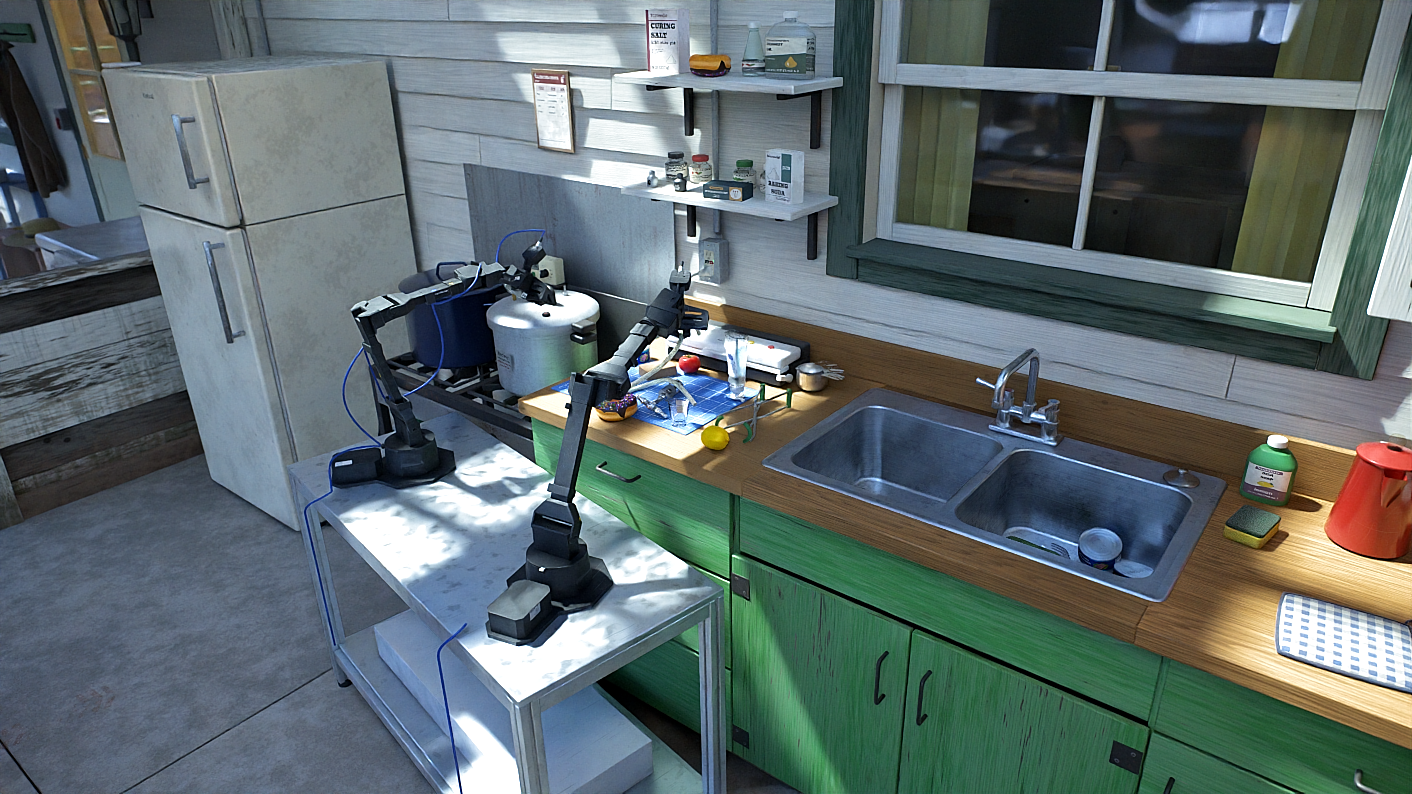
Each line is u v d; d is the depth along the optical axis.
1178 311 1.842
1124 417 1.994
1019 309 2.074
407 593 1.893
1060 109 5.318
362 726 2.515
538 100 2.806
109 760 2.417
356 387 3.394
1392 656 1.373
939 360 2.230
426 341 2.823
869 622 1.845
